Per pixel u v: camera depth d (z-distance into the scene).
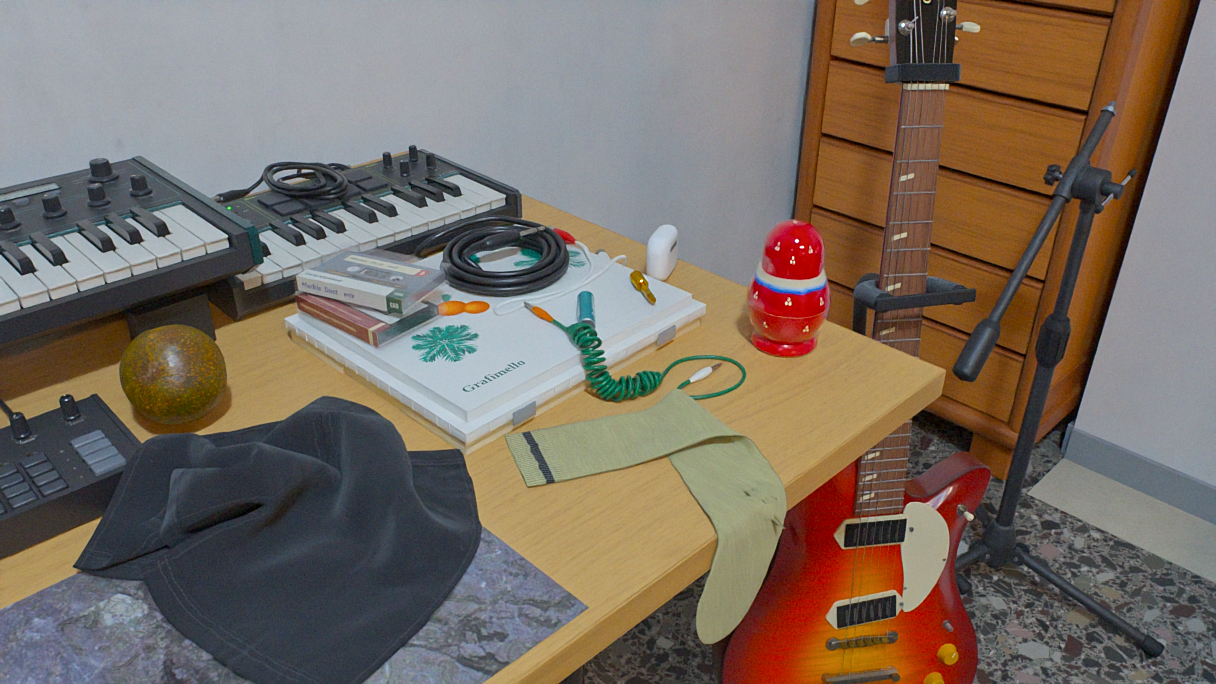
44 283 0.719
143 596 0.578
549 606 0.573
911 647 1.185
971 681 1.234
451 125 1.356
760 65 1.798
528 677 0.532
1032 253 1.300
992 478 1.888
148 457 0.647
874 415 0.746
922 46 0.942
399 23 1.241
